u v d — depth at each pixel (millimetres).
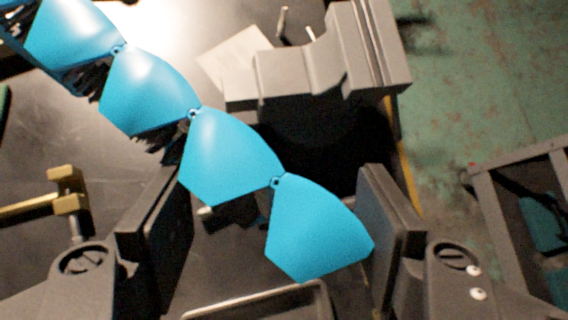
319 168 528
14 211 438
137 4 554
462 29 1792
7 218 447
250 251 481
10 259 435
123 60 106
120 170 483
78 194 443
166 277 89
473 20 1819
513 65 1780
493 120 1673
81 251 73
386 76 395
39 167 469
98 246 73
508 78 1753
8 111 482
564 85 1796
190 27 558
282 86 430
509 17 1862
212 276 465
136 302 75
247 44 564
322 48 436
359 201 111
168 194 91
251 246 483
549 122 1720
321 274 92
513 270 1264
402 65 403
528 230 1325
